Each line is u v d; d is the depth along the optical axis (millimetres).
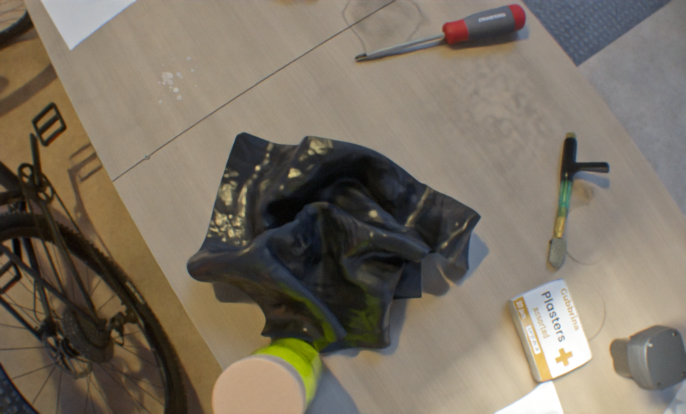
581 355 486
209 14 592
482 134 556
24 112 1658
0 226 1074
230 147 560
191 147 561
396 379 510
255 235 529
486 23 552
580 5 1684
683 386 494
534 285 524
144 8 597
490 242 534
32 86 1676
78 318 1124
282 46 581
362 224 464
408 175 528
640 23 1672
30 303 1531
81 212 1584
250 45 582
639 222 534
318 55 578
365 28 583
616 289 521
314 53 578
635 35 1663
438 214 502
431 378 509
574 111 559
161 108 571
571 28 1666
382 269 482
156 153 561
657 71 1635
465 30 556
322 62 576
